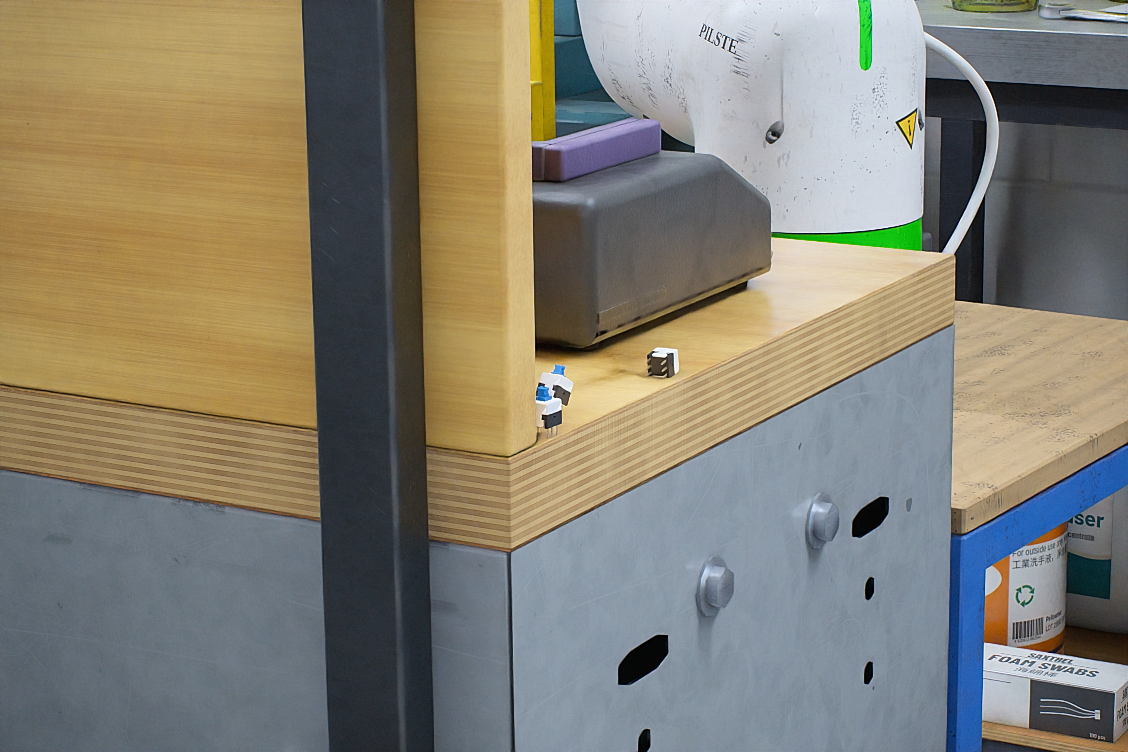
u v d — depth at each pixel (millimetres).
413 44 819
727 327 1008
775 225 1565
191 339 889
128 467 914
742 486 981
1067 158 3024
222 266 876
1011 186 3065
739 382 970
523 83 819
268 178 859
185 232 881
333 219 827
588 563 887
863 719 1104
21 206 914
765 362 987
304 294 862
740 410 973
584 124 2737
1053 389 1587
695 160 1025
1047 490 1448
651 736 940
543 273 963
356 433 840
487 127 814
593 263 956
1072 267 3048
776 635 1021
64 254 909
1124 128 2288
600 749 908
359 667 859
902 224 1583
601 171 1002
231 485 893
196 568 909
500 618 850
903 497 1115
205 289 881
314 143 825
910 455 1117
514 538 843
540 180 983
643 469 913
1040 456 1446
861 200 1562
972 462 1437
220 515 898
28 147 907
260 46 850
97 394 914
